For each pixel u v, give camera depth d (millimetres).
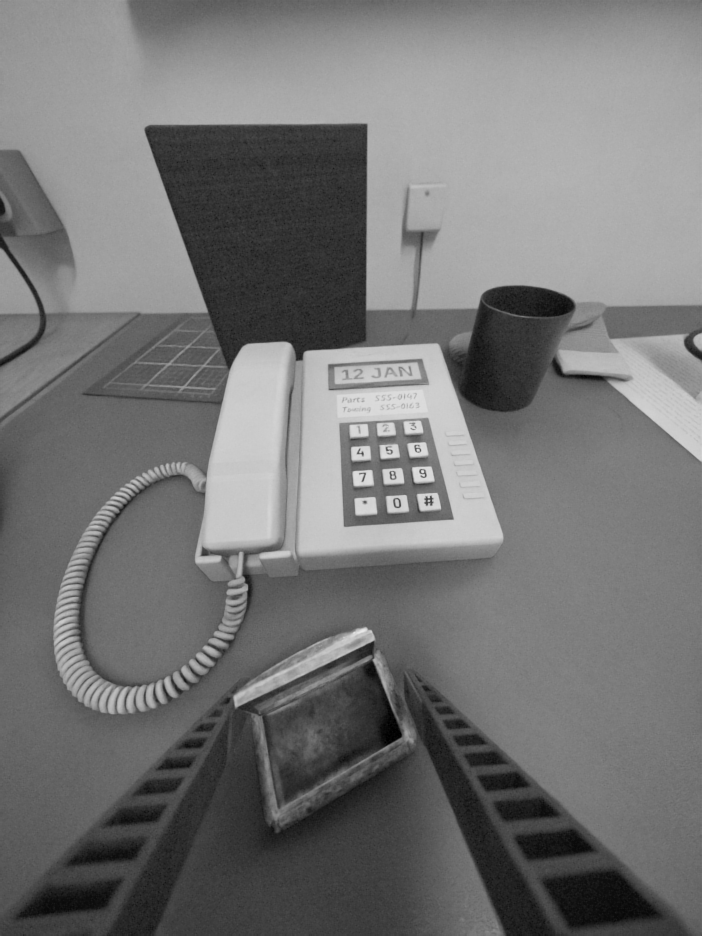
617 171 393
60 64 351
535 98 353
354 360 287
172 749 98
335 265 352
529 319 252
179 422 326
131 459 290
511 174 400
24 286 528
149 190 428
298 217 305
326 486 216
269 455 199
